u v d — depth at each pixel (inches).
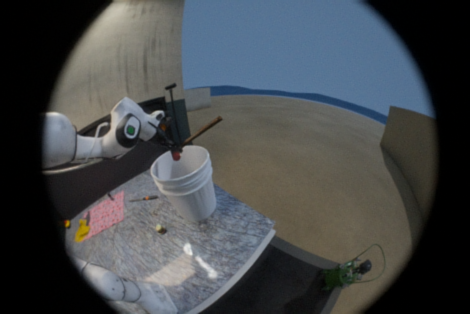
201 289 10.03
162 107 36.37
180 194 16.96
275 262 34.14
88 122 15.07
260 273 30.51
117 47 11.94
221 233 20.66
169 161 23.63
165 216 22.82
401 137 63.18
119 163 28.13
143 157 36.40
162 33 22.39
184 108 48.01
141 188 29.99
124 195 25.88
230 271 13.71
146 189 29.92
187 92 374.64
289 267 30.96
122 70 19.31
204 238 19.39
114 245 11.03
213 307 16.42
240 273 13.45
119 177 28.76
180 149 18.51
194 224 22.08
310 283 21.73
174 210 24.78
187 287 9.82
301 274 26.76
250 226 22.09
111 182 25.80
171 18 19.74
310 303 13.05
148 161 38.62
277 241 42.88
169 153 23.24
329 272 20.77
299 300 16.14
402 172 54.67
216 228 21.64
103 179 22.62
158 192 29.48
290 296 18.98
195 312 5.52
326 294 13.87
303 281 23.61
